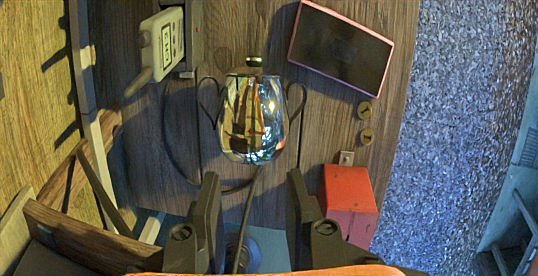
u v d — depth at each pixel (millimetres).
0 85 164
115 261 192
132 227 570
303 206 114
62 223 199
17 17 189
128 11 384
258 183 493
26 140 240
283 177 484
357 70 390
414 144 1337
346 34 371
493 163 1324
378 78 391
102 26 398
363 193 412
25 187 213
